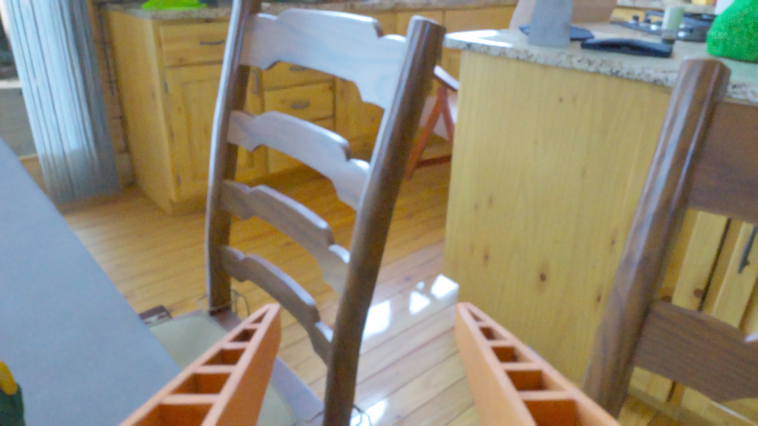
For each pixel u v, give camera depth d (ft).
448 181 9.830
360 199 2.249
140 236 7.608
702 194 1.321
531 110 4.756
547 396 0.347
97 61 8.214
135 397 1.502
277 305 0.541
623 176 4.279
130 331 1.743
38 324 1.798
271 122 2.826
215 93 7.671
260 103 8.282
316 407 2.711
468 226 5.698
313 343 2.642
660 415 4.795
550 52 4.332
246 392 0.391
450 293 6.510
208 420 0.317
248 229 7.895
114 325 1.777
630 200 4.215
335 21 2.469
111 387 1.540
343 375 2.391
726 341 1.302
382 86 2.174
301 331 5.776
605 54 4.270
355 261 2.202
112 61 8.423
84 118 8.703
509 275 5.448
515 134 4.949
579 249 4.758
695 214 3.915
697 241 3.909
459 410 4.808
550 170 4.771
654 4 11.869
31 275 2.067
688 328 1.351
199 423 0.343
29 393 1.513
